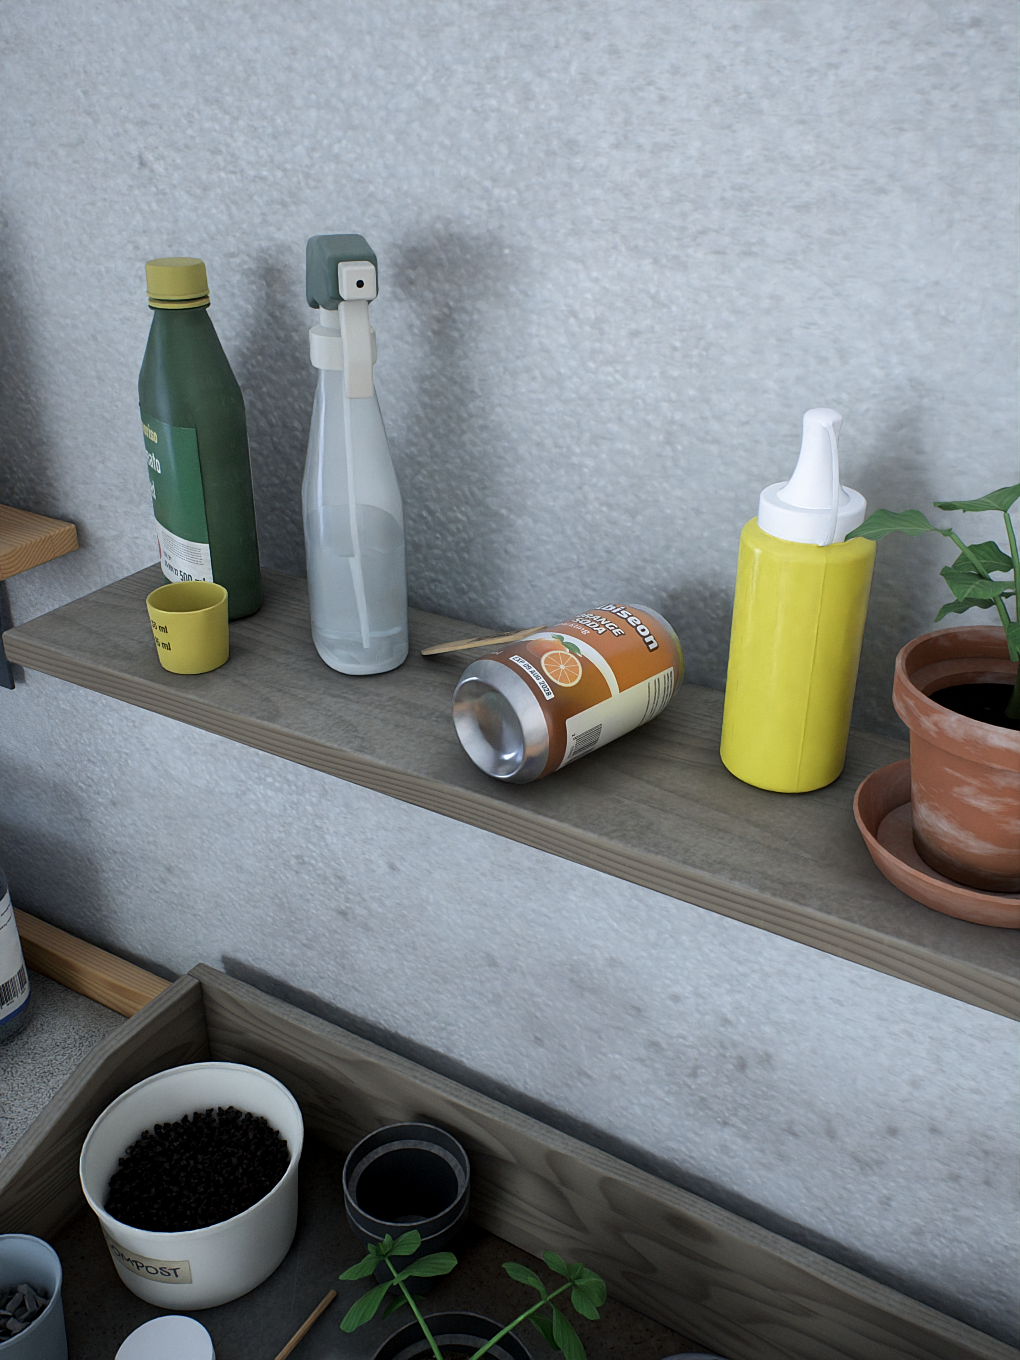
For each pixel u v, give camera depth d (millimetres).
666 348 658
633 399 679
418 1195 980
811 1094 814
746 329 632
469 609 799
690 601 711
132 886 1136
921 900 540
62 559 993
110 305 852
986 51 531
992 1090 739
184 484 741
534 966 902
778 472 653
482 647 755
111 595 818
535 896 873
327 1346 914
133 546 946
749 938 788
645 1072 887
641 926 832
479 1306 942
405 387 754
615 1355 909
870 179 574
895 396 606
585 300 670
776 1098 832
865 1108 794
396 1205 980
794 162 588
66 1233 996
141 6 744
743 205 608
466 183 680
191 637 710
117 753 1064
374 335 669
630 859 580
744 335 634
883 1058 771
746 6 573
